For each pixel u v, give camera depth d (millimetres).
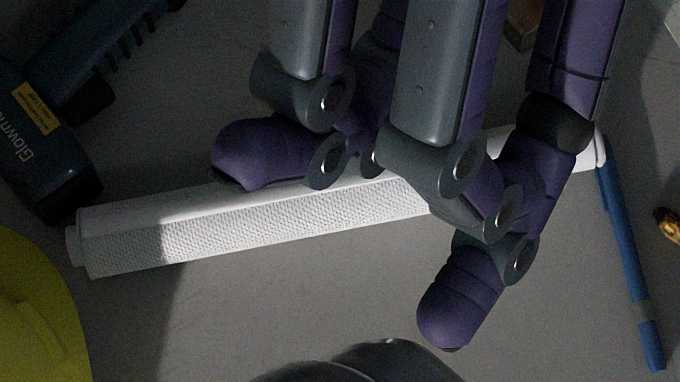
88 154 859
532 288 821
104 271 811
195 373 818
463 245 435
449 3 347
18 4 890
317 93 390
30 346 742
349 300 825
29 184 811
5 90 828
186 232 802
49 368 754
